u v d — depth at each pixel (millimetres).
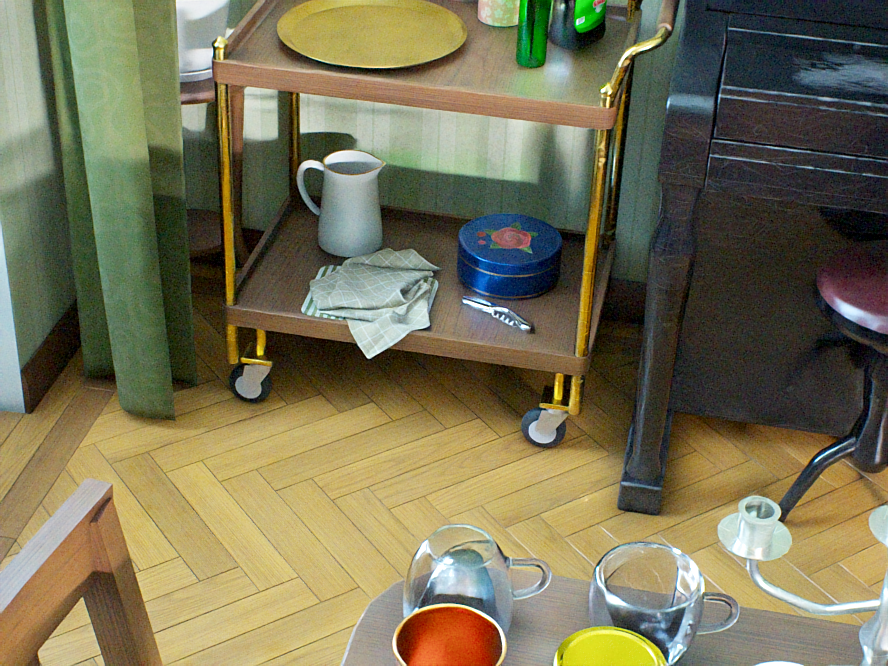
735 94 2275
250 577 2550
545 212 3143
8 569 1140
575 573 2587
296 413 2925
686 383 2839
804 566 2622
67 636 2425
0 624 1099
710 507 2740
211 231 3118
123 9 2446
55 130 2849
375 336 2758
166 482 2743
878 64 2358
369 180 2943
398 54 2649
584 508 2726
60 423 2873
